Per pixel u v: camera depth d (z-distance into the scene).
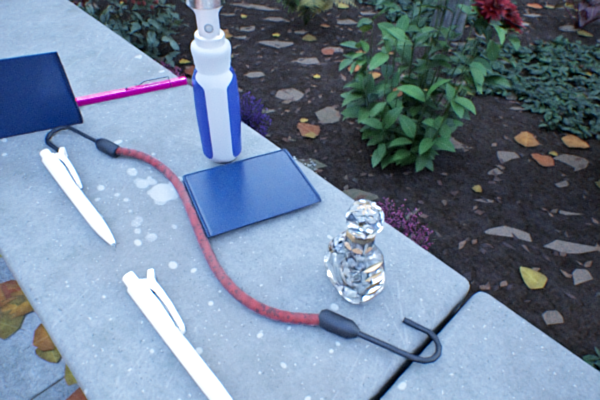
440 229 1.188
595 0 2.056
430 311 0.305
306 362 0.275
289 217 0.363
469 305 0.311
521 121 1.574
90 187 0.380
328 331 0.291
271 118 1.530
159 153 0.416
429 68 1.195
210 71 0.336
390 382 0.293
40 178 0.386
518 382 0.271
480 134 1.507
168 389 0.260
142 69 0.528
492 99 1.675
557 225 1.213
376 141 1.304
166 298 0.293
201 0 0.298
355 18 2.177
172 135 0.437
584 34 2.127
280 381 0.266
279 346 0.282
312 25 2.099
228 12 2.168
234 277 0.319
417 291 0.316
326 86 1.696
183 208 0.366
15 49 0.551
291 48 1.918
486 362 0.280
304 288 0.314
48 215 0.355
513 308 1.019
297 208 0.360
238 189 0.373
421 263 0.334
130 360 0.272
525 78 1.759
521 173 1.371
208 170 0.389
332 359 0.277
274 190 0.374
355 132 1.492
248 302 0.296
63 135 0.430
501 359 0.282
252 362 0.274
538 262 1.118
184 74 1.728
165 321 0.280
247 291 0.311
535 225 1.212
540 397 0.265
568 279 1.087
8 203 0.363
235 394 0.260
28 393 0.842
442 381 0.270
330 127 1.506
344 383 0.267
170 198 0.374
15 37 0.574
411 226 1.062
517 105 1.656
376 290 0.290
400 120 1.197
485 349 0.286
